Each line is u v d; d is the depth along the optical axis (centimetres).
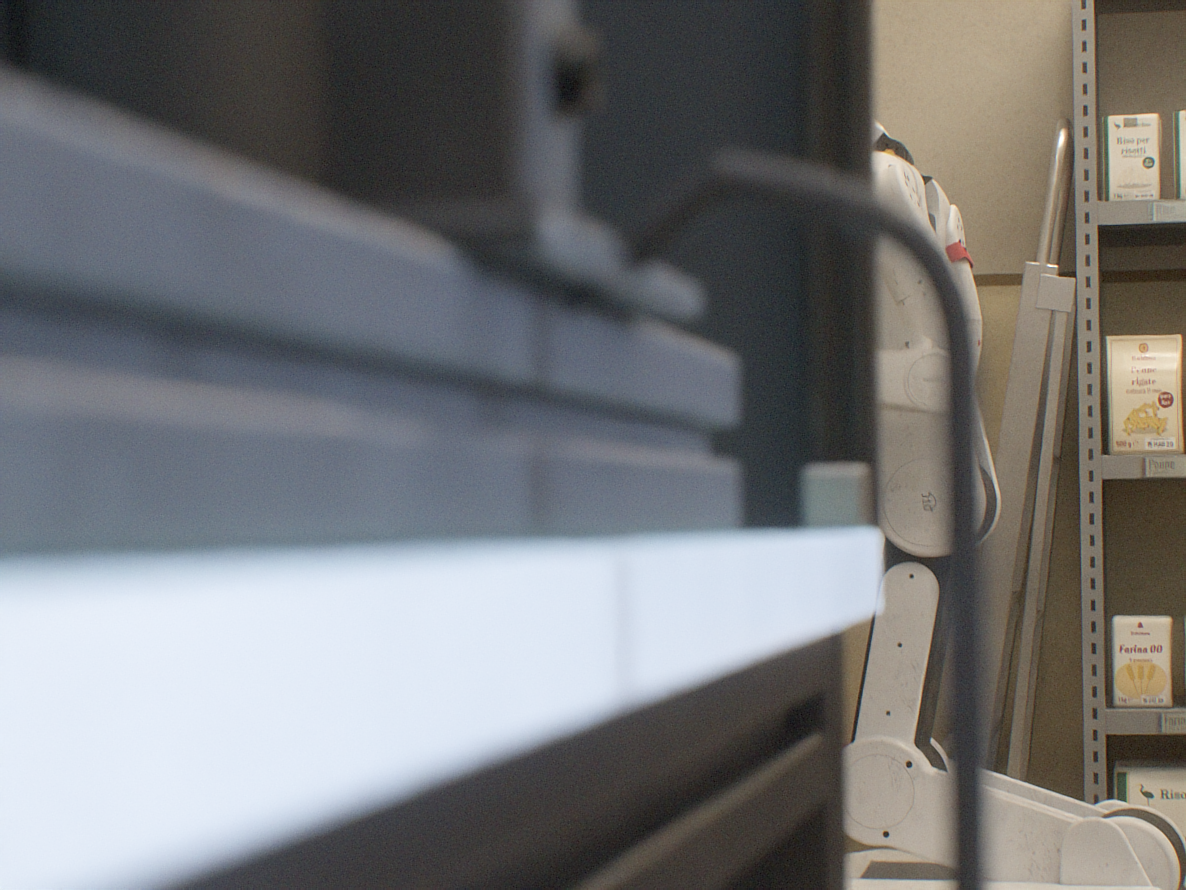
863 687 416.9
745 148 87.6
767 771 68.8
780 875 80.9
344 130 45.2
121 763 22.8
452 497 38.7
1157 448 512.8
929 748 422.0
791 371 87.1
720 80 87.7
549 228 39.9
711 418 62.1
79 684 21.9
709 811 59.7
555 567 39.4
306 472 32.1
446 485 38.4
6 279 24.2
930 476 411.2
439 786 37.0
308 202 32.7
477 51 44.9
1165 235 551.3
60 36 45.6
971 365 45.6
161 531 27.4
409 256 36.7
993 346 558.8
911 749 411.7
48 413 24.6
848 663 562.7
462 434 39.7
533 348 44.0
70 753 21.7
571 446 47.1
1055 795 422.3
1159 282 553.2
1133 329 553.9
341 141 45.2
